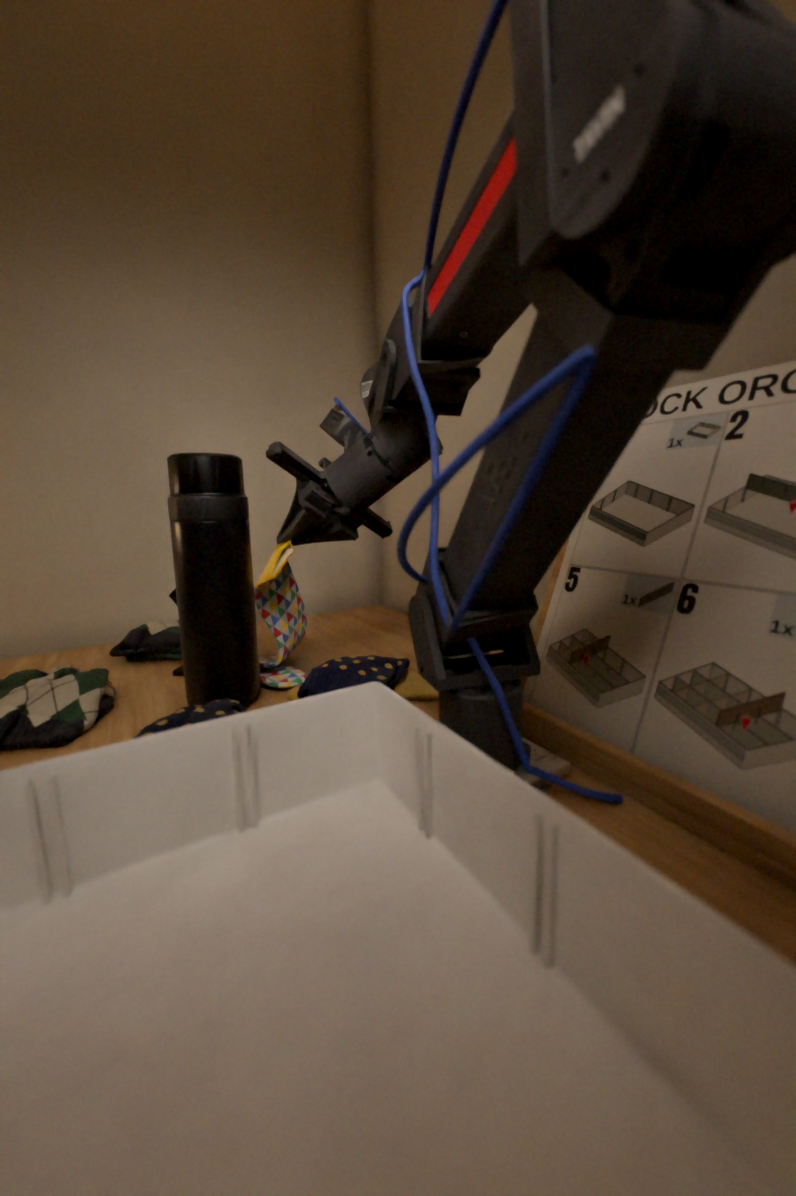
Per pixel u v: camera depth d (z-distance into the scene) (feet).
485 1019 0.575
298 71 2.442
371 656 1.575
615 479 1.343
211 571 1.376
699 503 1.126
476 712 1.023
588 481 0.769
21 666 1.918
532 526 0.820
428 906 0.736
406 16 2.293
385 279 2.689
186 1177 0.443
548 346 0.654
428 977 0.626
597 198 0.481
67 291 2.058
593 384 0.620
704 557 1.081
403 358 1.174
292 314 2.573
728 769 0.926
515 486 0.758
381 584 3.075
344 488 1.466
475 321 0.980
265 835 0.900
